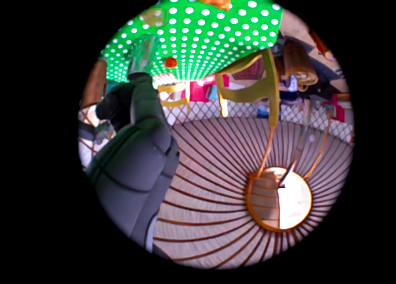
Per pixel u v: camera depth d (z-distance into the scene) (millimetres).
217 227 523
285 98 1601
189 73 440
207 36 136
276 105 240
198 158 1780
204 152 2021
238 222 641
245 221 660
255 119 3969
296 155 1101
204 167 1580
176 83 1158
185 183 1097
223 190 1261
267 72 213
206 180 1340
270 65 187
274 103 243
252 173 1830
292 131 2653
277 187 1376
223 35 132
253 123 3728
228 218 706
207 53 240
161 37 89
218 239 320
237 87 2842
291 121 2964
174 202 692
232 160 2114
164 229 251
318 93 473
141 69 102
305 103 838
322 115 1296
